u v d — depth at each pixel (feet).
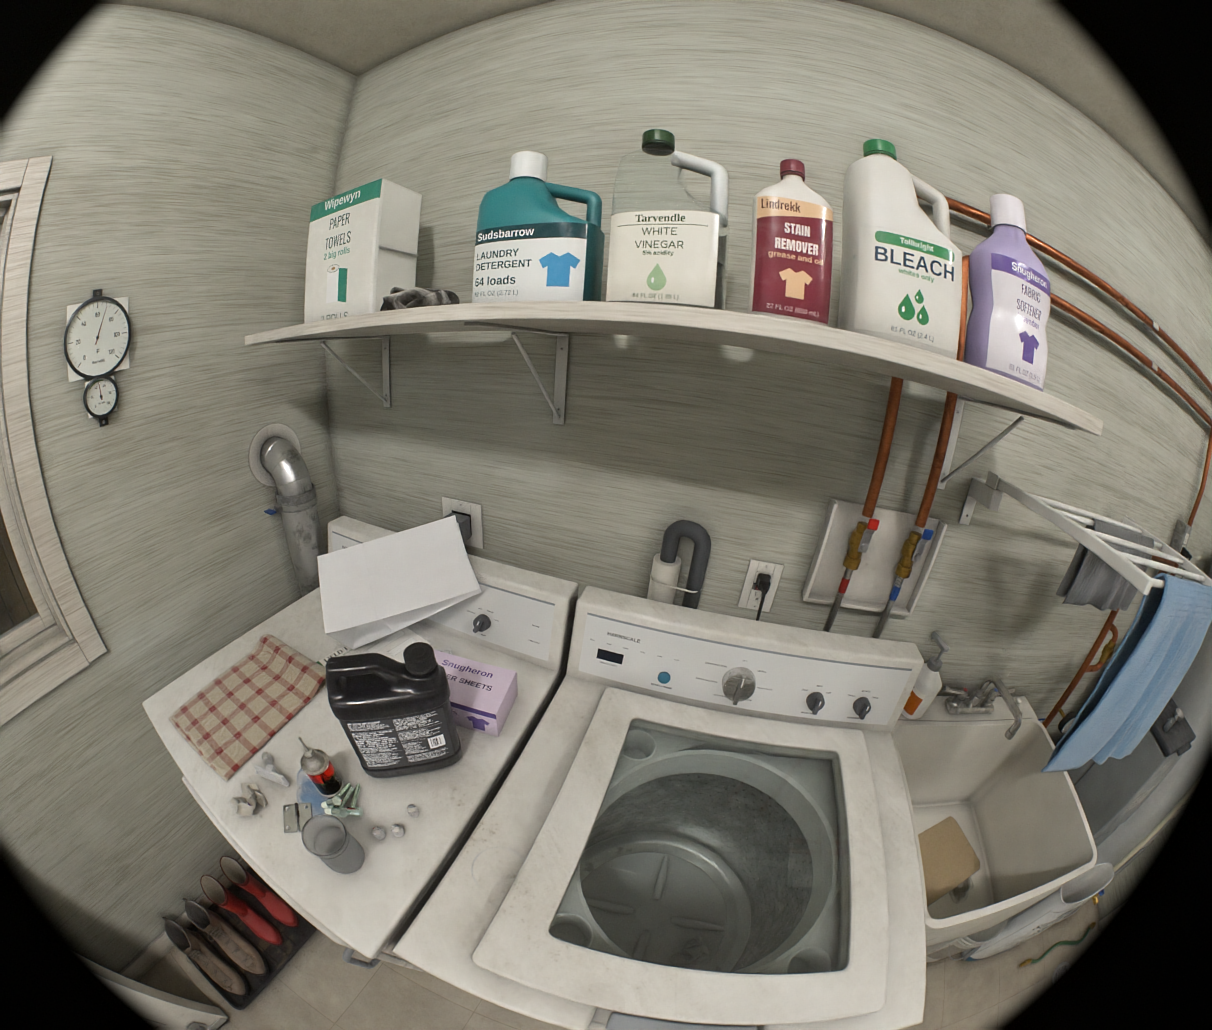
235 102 1.299
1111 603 0.866
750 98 1.516
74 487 1.163
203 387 2.088
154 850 1.107
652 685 2.239
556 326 1.704
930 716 1.979
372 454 3.298
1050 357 1.269
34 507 0.836
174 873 1.172
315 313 2.138
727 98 1.563
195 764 1.165
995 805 1.466
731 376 2.159
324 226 1.921
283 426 2.895
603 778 1.624
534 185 1.541
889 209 0.924
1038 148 0.713
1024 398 0.777
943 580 1.979
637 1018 0.521
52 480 0.986
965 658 2.014
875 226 0.979
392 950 0.721
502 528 3.030
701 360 2.190
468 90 1.992
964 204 1.166
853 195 1.019
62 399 0.992
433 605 2.449
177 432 1.943
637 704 2.100
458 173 2.259
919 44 0.805
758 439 2.213
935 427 1.779
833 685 1.886
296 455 2.814
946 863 1.350
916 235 0.906
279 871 0.870
